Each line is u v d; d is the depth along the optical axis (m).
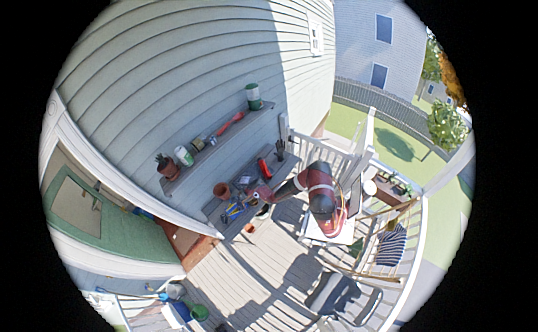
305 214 1.486
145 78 0.355
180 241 1.620
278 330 0.609
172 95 0.516
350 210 0.555
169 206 0.757
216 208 1.026
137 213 1.761
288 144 1.602
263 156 1.297
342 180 1.324
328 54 1.721
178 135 0.653
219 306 0.922
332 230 0.470
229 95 0.781
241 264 1.327
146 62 0.318
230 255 1.426
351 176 1.150
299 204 1.723
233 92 0.792
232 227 0.897
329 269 0.974
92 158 0.255
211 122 0.782
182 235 1.688
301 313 0.739
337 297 0.562
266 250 1.406
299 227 1.515
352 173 1.118
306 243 1.355
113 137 0.340
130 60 0.246
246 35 0.597
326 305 0.533
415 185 0.559
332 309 0.486
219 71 0.643
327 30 1.293
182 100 0.568
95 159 0.271
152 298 0.646
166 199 0.729
